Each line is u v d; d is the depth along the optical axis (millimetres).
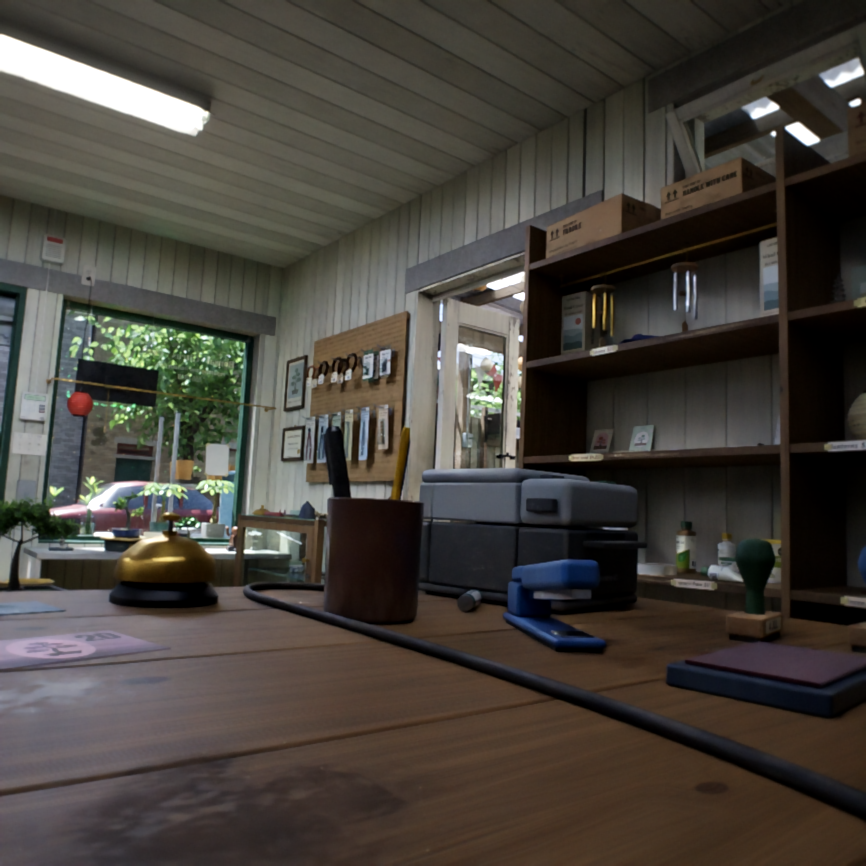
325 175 3440
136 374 4153
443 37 2389
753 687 331
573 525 631
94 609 523
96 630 440
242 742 247
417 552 543
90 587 3963
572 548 621
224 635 447
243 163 3348
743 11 2187
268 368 4712
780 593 1647
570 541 619
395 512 526
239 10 2293
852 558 1816
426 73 2595
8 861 156
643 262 2193
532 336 2418
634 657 434
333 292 4237
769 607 1973
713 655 377
